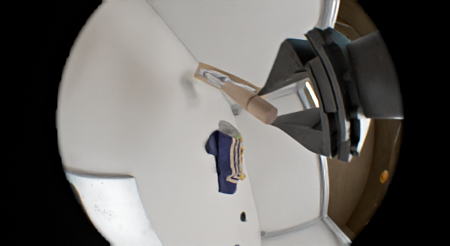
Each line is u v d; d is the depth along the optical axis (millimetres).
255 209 599
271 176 670
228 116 635
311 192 535
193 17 202
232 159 319
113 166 55
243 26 265
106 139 56
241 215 314
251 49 370
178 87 219
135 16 79
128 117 92
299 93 737
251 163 734
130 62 96
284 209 560
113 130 68
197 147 231
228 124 433
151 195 85
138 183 77
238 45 343
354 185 1600
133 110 101
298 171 620
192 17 201
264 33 297
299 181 596
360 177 1548
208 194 200
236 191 371
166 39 191
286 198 587
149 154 109
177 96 209
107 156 52
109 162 52
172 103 188
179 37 254
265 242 417
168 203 101
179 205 116
